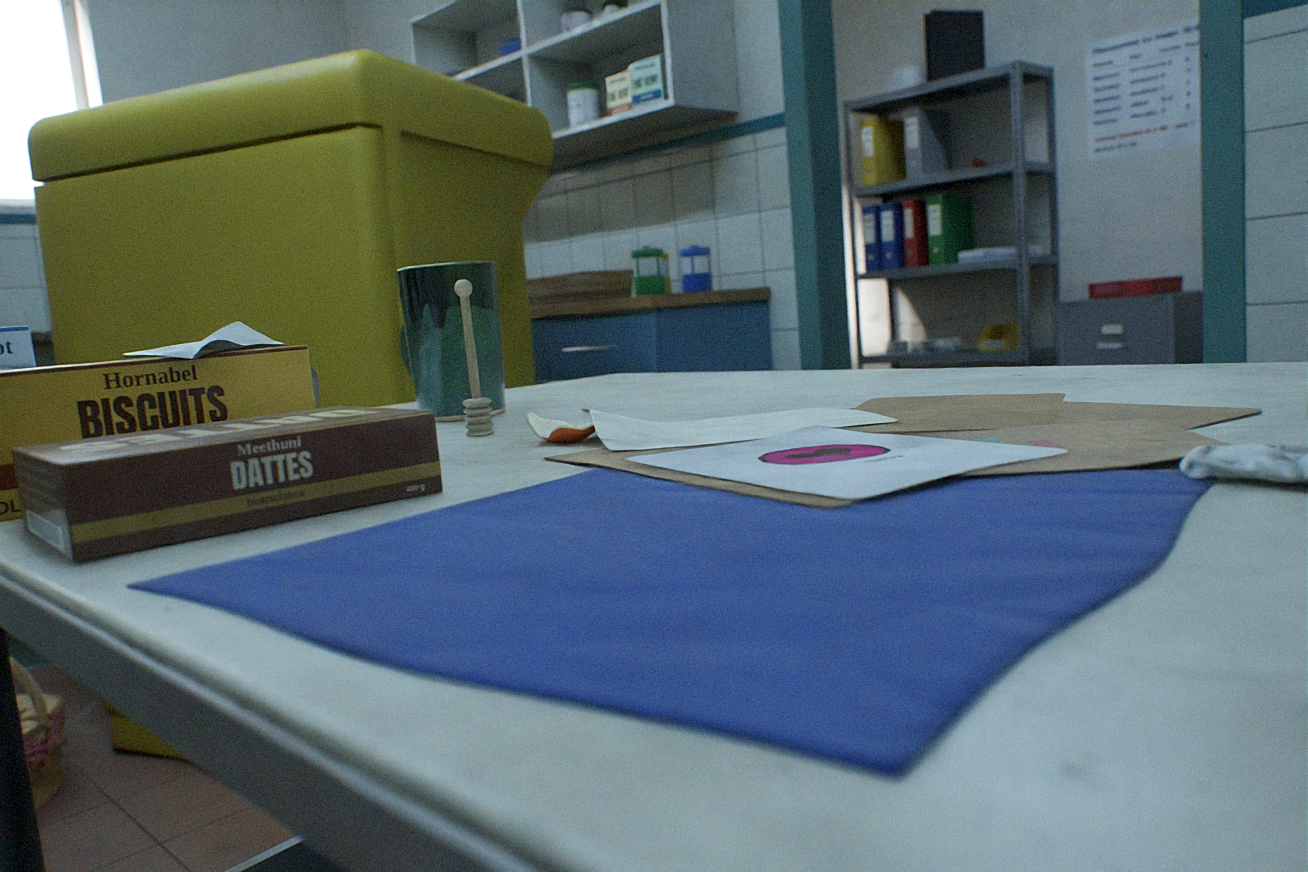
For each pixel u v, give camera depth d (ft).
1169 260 14.215
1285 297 5.811
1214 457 1.247
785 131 8.113
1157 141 14.089
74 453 1.373
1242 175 5.862
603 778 0.578
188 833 5.753
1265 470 1.158
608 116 8.904
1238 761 0.537
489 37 10.576
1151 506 1.106
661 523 1.235
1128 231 14.547
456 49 10.594
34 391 1.705
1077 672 0.675
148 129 6.142
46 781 6.343
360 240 5.660
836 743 0.587
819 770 0.566
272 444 1.442
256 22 11.833
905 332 17.374
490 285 2.811
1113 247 14.727
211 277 6.104
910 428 1.851
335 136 5.634
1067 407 1.993
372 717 0.697
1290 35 5.610
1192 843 0.465
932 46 15.184
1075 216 15.048
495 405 2.836
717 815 0.525
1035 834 0.483
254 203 5.909
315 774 0.692
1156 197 14.215
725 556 1.049
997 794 0.523
